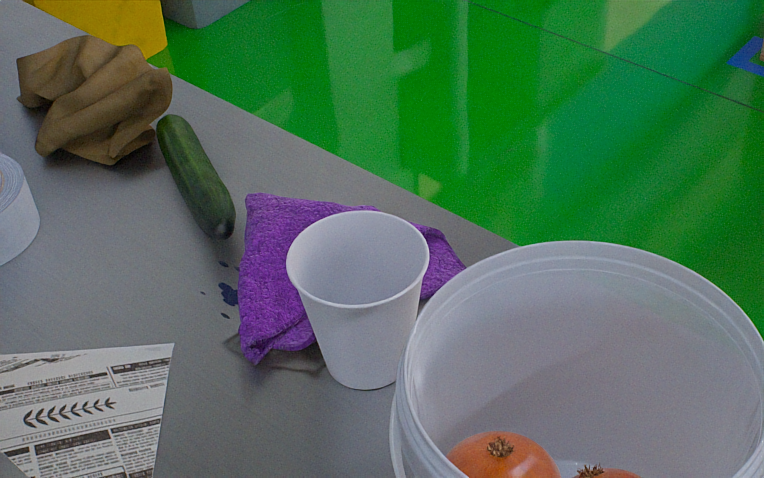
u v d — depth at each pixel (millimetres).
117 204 969
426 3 2895
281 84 2619
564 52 2705
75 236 938
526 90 2583
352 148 2425
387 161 2387
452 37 2766
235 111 1073
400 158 2394
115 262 912
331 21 2834
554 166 2364
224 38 2781
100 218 955
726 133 2443
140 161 1015
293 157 1016
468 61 2681
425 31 2790
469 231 934
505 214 2248
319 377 814
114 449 765
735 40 2733
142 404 796
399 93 2583
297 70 2664
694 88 2578
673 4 2870
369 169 2367
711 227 2207
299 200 892
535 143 2427
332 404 794
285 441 770
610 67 2651
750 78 2605
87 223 950
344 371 788
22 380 814
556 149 2409
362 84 2614
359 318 729
